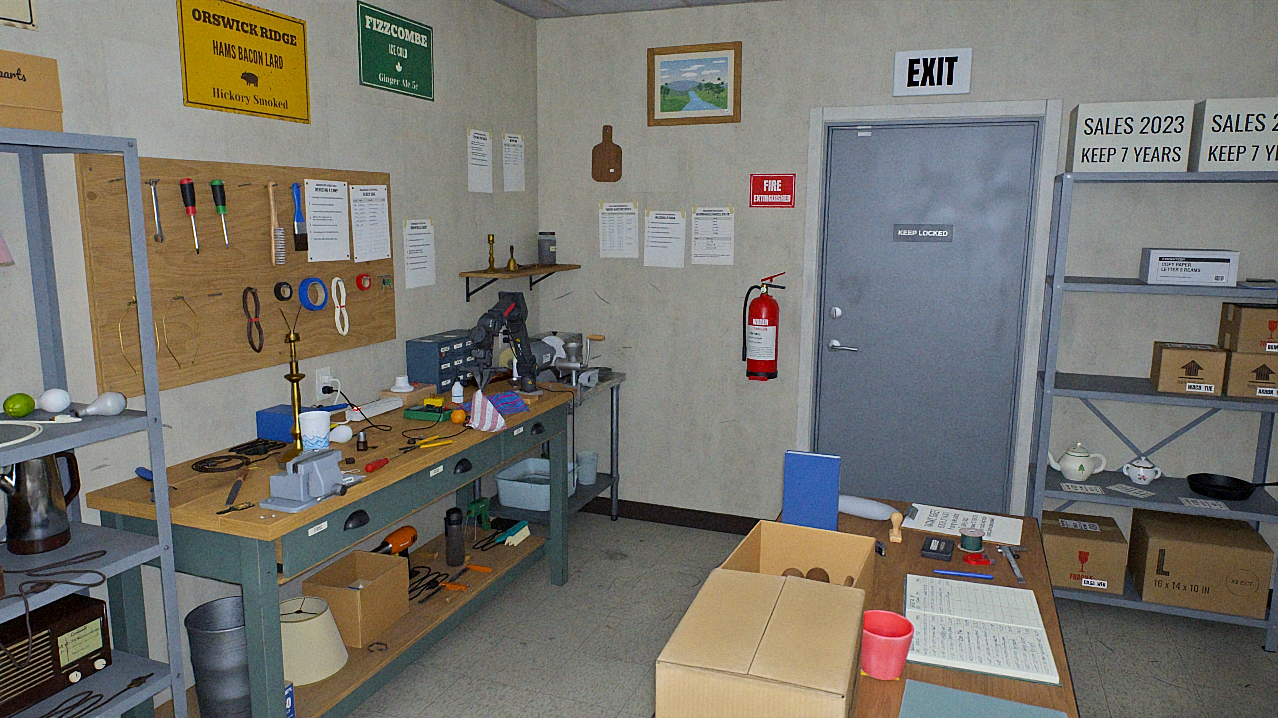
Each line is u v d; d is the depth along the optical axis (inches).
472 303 158.19
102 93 88.65
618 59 168.44
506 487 159.94
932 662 66.01
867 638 63.17
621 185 172.30
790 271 162.78
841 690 49.06
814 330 162.88
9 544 79.44
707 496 176.11
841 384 165.54
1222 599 131.38
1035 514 138.54
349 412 120.07
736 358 169.29
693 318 171.20
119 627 91.98
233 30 103.44
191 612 95.74
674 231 169.77
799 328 163.85
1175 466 144.56
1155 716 112.74
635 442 180.08
